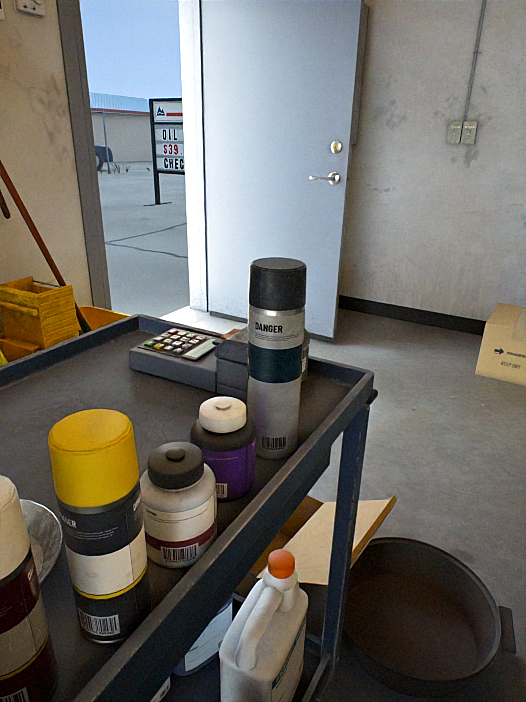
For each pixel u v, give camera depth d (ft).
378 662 3.505
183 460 1.408
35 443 2.024
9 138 6.411
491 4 8.605
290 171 9.153
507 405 7.745
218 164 9.882
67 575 1.423
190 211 10.821
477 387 8.294
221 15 8.838
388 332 10.589
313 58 8.279
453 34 9.029
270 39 8.537
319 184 8.952
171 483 1.363
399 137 10.074
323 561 3.647
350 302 11.832
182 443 1.485
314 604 4.352
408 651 3.956
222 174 9.911
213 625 3.130
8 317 6.379
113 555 1.127
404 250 10.781
